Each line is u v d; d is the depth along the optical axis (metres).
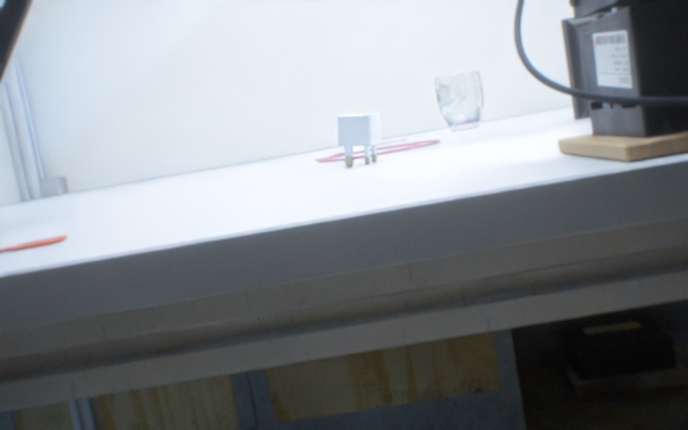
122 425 1.700
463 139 0.884
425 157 0.669
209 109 1.477
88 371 0.367
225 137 1.483
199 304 0.363
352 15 1.456
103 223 0.548
